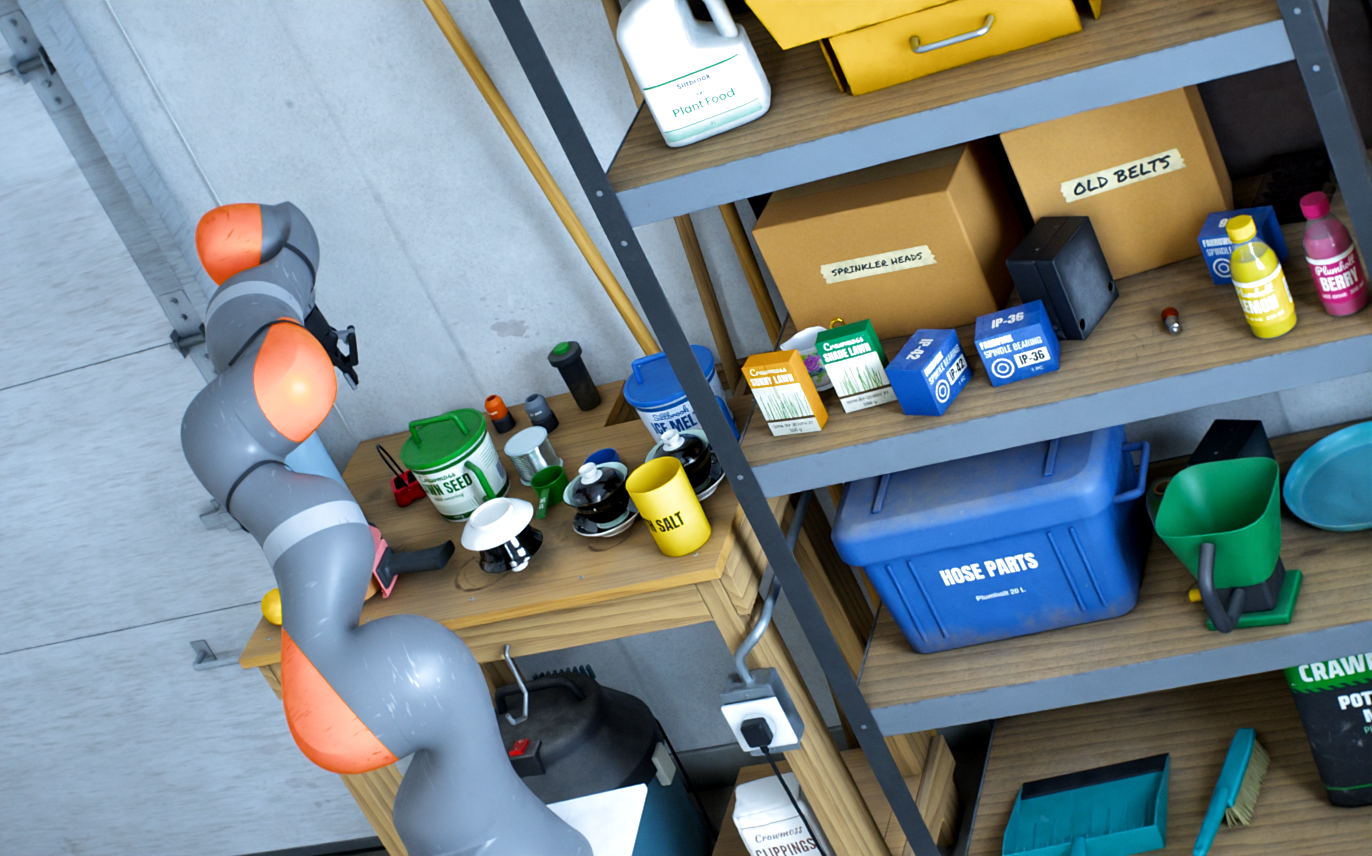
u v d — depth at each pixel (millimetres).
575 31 3707
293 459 3890
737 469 3429
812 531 3856
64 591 4583
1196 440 3869
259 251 3590
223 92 3917
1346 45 3360
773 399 3427
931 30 3091
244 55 3867
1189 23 2950
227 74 3895
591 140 3812
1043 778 4033
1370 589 3385
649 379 3734
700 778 4529
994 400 3313
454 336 4091
